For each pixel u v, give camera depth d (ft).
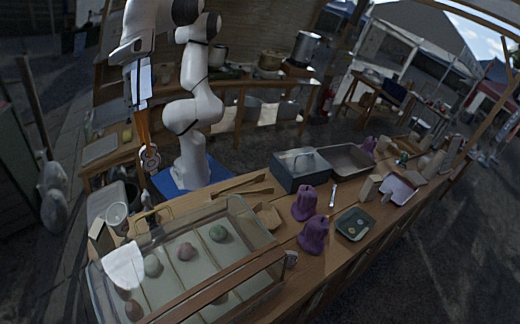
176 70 3.750
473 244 9.356
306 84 6.961
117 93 2.090
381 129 13.789
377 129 13.487
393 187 3.874
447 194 11.562
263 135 7.748
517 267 9.829
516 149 49.052
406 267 6.604
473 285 7.440
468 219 10.791
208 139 6.034
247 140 7.011
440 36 7.743
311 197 2.298
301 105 11.047
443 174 5.486
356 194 3.278
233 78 4.750
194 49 1.617
